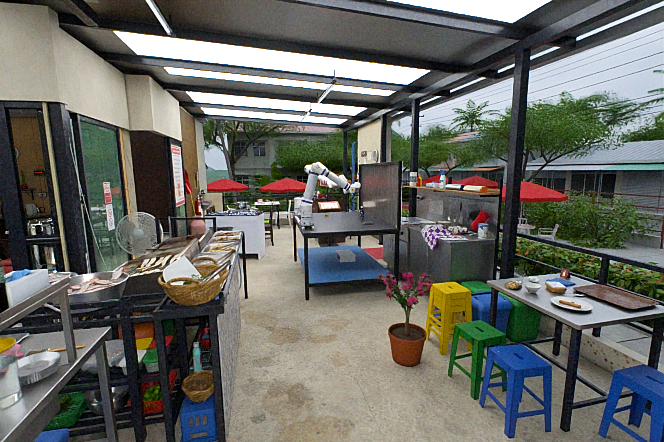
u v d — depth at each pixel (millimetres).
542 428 2038
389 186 4549
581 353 2812
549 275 2733
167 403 1808
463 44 3583
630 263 2439
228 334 2236
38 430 1215
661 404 1681
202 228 7570
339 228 4280
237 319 3003
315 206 7533
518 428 2041
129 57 4353
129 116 5041
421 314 3682
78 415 2009
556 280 2582
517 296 2303
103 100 4224
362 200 5898
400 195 4148
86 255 3675
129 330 1851
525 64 3164
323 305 3957
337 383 2500
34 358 1329
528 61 3166
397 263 4299
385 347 3003
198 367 2326
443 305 2843
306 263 4053
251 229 5953
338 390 2420
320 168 4282
